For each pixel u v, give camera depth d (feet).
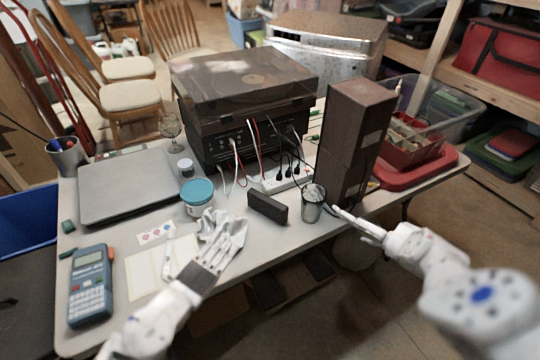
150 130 8.424
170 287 1.870
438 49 6.662
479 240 5.803
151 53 13.134
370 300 4.811
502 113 7.381
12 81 6.172
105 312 2.145
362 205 3.180
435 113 7.399
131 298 2.329
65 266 2.527
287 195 3.261
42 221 4.153
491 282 1.013
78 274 2.324
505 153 6.461
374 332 4.436
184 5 8.922
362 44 5.291
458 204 6.541
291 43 5.797
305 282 4.514
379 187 3.405
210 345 4.234
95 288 2.240
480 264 5.389
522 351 0.800
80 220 2.726
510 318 0.853
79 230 2.818
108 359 1.449
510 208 6.495
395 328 4.489
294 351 4.207
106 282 2.292
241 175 3.493
